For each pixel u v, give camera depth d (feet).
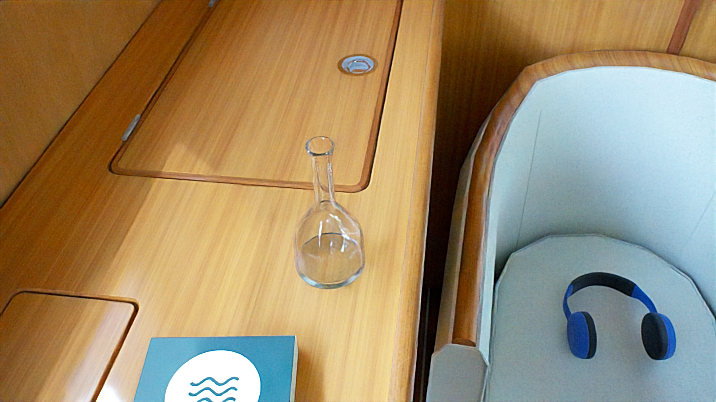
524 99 3.467
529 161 3.748
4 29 2.188
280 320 1.853
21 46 2.283
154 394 1.605
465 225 3.287
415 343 1.733
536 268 3.933
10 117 2.255
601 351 3.493
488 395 3.373
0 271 2.016
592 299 3.732
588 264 3.919
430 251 5.199
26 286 1.969
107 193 2.269
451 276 3.144
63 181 2.322
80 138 2.506
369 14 3.183
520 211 4.022
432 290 5.515
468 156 3.577
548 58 3.804
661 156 3.770
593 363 3.443
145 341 1.812
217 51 2.960
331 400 1.665
